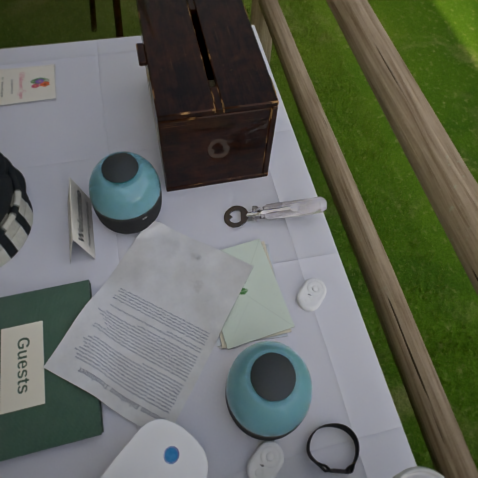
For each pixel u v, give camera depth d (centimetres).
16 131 90.9
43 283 75.1
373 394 69.8
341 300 77.3
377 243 128.8
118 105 96.3
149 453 58.0
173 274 77.5
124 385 67.7
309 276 79.2
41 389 65.0
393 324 118.7
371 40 108.5
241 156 82.8
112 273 76.8
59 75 99.6
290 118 202.2
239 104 73.1
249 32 82.4
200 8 84.9
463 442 103.8
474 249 82.3
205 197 86.0
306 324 74.7
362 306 158.4
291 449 65.1
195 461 58.0
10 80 97.3
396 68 103.6
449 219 87.2
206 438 65.1
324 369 71.2
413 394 112.6
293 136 95.4
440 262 169.3
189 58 77.8
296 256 81.0
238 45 80.4
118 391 66.9
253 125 77.1
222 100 73.3
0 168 74.3
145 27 81.1
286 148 93.6
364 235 130.7
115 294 74.9
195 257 79.0
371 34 109.5
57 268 76.6
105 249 79.1
